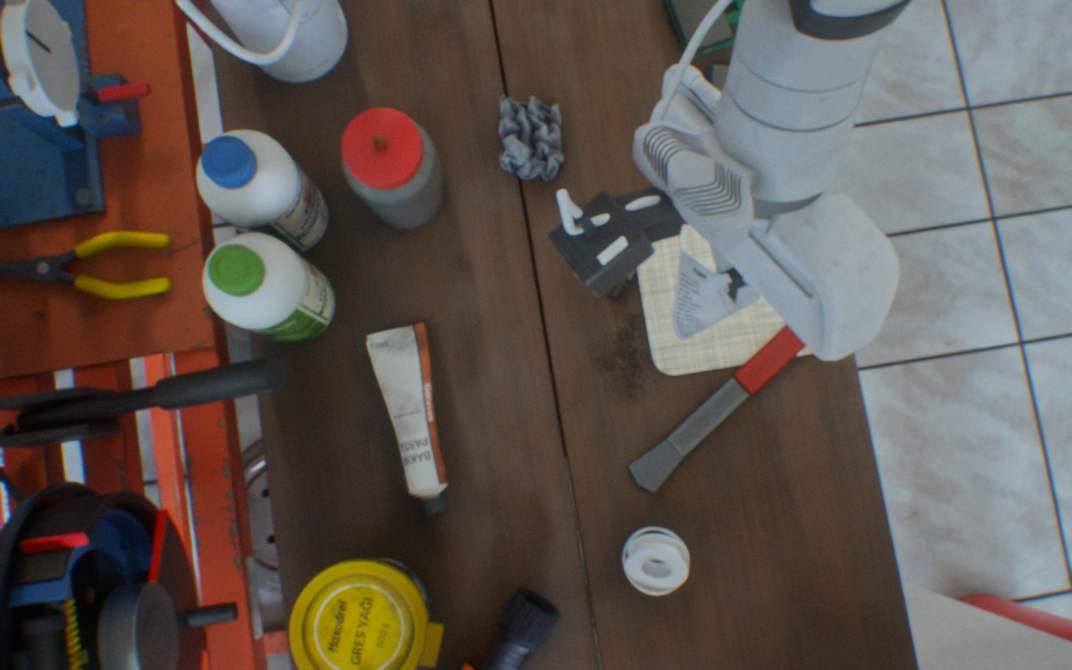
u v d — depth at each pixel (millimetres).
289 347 849
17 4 709
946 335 1551
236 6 727
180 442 1536
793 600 821
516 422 840
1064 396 1539
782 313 594
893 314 1555
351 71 879
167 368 1461
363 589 737
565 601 822
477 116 874
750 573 824
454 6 886
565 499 832
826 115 491
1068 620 1256
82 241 861
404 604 736
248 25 761
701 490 833
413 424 811
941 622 1135
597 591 823
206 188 711
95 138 865
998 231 1572
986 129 1591
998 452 1529
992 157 1586
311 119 874
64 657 612
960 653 993
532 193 865
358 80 878
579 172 867
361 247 860
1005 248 1568
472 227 861
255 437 1537
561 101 875
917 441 1531
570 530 829
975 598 1470
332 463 837
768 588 823
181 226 862
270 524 1465
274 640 1470
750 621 819
